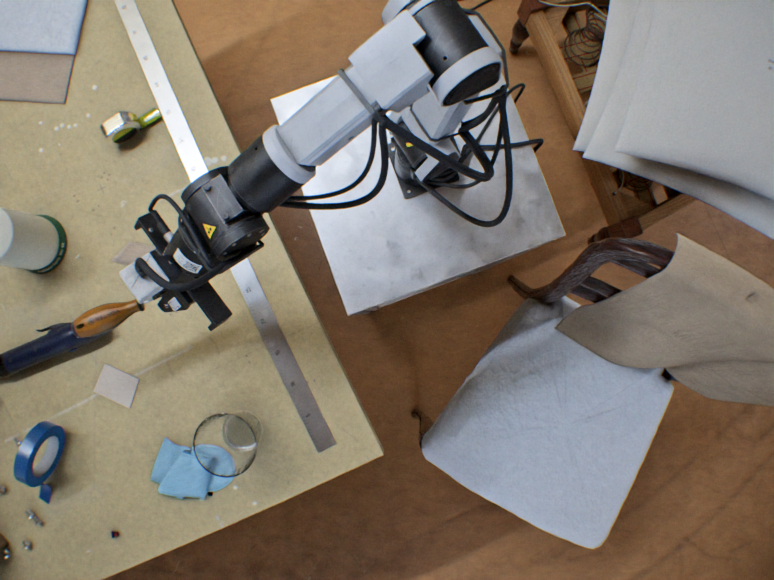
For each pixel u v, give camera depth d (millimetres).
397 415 1620
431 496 1612
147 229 617
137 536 810
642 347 1036
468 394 1149
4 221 695
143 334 821
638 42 1058
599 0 1376
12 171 830
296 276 823
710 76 916
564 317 1146
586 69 1425
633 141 953
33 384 818
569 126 1405
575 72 1655
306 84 1654
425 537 1608
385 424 1620
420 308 1631
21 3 826
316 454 814
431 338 1628
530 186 864
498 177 865
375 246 862
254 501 812
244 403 817
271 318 820
